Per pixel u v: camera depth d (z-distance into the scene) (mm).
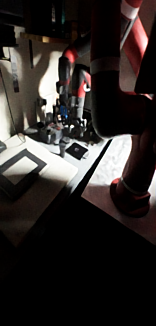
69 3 1109
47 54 1063
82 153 926
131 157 574
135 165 556
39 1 782
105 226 1508
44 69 1082
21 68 907
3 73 815
